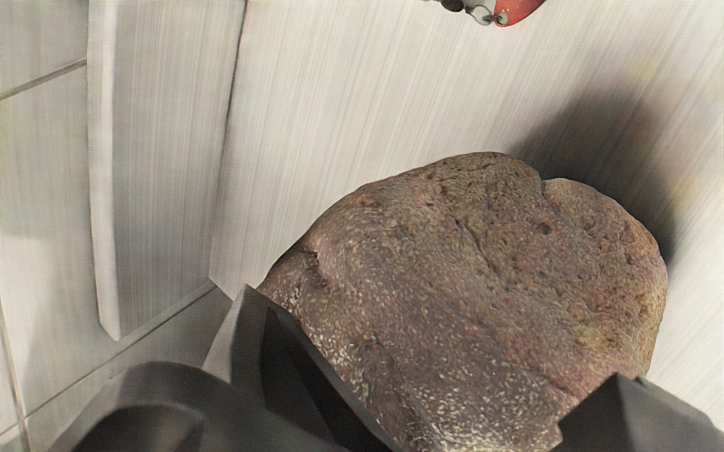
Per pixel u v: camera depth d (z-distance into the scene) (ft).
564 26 0.641
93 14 0.642
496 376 0.424
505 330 0.452
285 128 0.850
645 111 0.629
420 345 0.425
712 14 0.580
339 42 0.767
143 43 0.689
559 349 0.461
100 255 0.810
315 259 0.478
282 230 0.916
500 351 0.438
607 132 0.651
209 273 1.055
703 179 0.622
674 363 0.691
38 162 0.708
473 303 0.456
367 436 0.320
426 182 0.532
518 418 0.417
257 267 0.976
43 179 0.726
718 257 0.636
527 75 0.672
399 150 0.771
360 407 0.346
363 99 0.774
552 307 0.495
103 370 1.020
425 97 0.733
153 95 0.741
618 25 0.618
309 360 0.368
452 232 0.500
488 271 0.490
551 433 0.421
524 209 0.569
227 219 0.976
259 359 0.309
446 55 0.707
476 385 0.418
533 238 0.539
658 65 0.612
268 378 0.336
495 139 0.708
